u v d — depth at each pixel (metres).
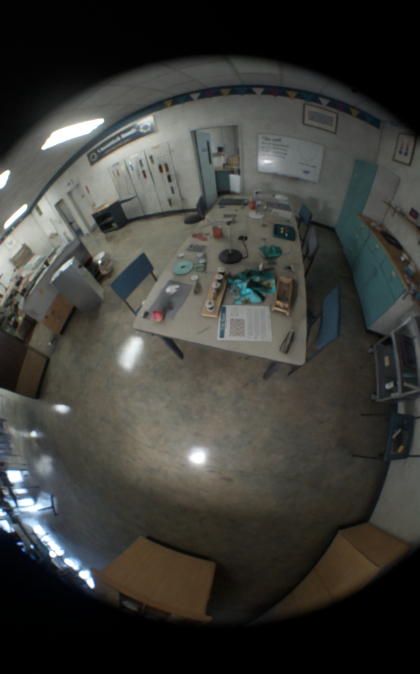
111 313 1.945
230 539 0.751
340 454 1.020
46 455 1.061
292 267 0.981
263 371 1.459
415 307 0.803
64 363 1.688
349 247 1.812
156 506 0.947
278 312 0.850
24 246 2.673
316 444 1.114
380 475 0.761
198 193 2.642
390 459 0.551
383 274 1.085
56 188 1.730
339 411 1.204
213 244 1.170
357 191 1.225
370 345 1.429
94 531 0.619
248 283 0.880
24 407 1.380
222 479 1.076
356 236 1.551
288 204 1.577
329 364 1.411
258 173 1.962
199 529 0.826
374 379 1.261
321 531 0.630
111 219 3.062
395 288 0.910
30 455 0.983
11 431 1.099
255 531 0.780
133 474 1.099
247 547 0.677
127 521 0.814
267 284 0.919
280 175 1.831
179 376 1.505
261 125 0.965
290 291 0.868
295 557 0.490
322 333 0.838
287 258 1.041
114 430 1.299
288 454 1.116
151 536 0.744
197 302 0.922
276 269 0.994
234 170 2.787
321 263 2.033
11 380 0.945
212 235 1.238
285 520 0.802
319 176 1.564
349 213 1.682
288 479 1.010
